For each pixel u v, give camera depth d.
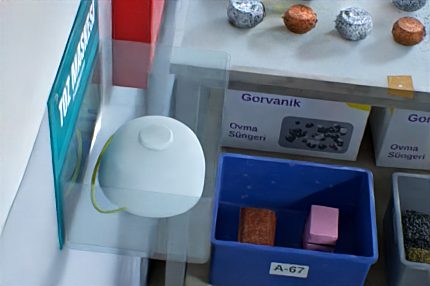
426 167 2.426
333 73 1.467
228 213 2.252
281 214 2.265
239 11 1.505
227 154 2.161
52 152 0.744
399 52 1.524
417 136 2.340
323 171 2.168
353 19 1.507
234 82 1.492
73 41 0.777
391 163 2.418
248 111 2.333
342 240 2.218
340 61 1.492
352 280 2.028
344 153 2.416
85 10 0.819
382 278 2.145
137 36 1.038
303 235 2.196
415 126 2.313
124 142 0.872
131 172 0.855
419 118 2.291
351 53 1.511
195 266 2.125
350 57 1.502
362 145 2.484
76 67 0.805
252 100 2.302
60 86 0.737
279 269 2.019
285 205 2.270
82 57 0.832
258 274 2.041
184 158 0.866
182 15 1.549
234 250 1.981
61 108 0.753
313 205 2.128
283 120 2.344
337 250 2.193
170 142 0.869
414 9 1.597
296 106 2.304
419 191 2.192
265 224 2.129
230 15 1.519
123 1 1.002
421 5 1.597
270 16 1.570
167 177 0.855
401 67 1.494
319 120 2.333
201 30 1.523
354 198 2.230
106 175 0.881
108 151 0.883
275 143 2.410
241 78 1.461
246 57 1.479
